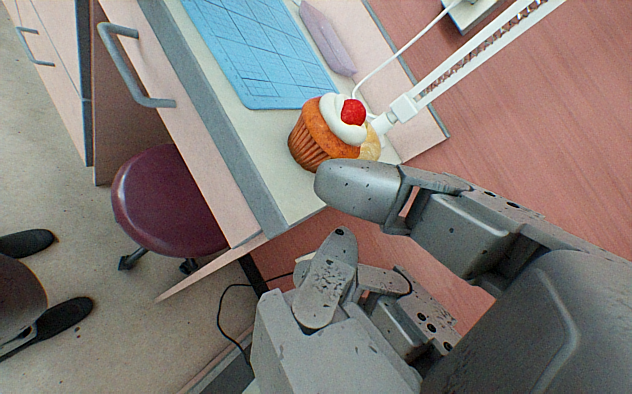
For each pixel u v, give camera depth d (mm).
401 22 401
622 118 290
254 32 268
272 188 186
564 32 298
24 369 537
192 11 208
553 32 303
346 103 194
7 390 512
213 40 210
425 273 510
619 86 284
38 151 715
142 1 210
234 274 964
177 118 261
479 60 290
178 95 245
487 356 52
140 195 510
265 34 285
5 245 568
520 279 52
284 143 222
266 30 291
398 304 98
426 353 103
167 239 511
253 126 202
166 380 690
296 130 206
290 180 205
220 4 244
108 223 756
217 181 248
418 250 504
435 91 328
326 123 186
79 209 722
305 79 307
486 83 357
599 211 325
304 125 193
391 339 95
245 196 201
